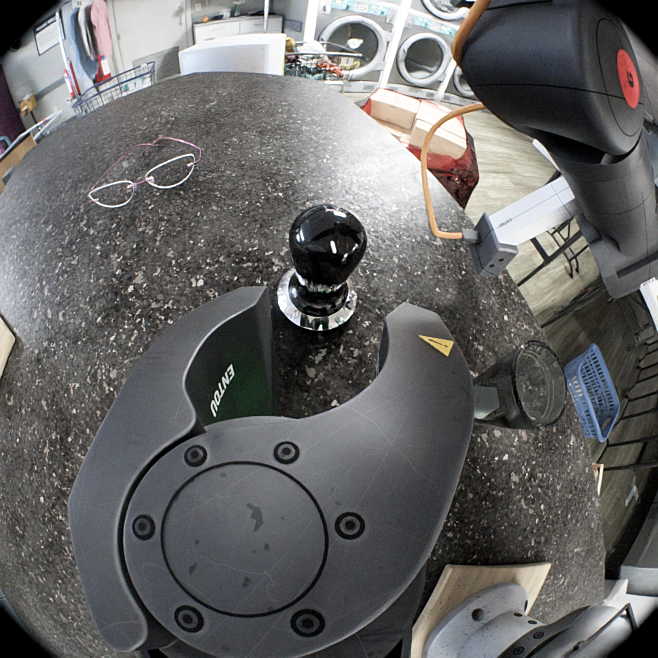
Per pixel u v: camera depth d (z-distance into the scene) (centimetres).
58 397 14.5
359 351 19.5
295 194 24.5
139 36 117.4
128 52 129.1
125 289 18.7
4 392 12.8
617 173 5.7
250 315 9.2
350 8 124.1
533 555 14.3
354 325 20.2
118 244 20.2
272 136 28.4
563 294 155.9
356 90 226.0
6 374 13.4
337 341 19.6
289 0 126.0
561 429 19.2
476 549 14.7
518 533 15.3
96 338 16.8
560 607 11.0
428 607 12.1
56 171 23.8
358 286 21.5
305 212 12.9
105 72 98.2
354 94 227.4
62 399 14.5
